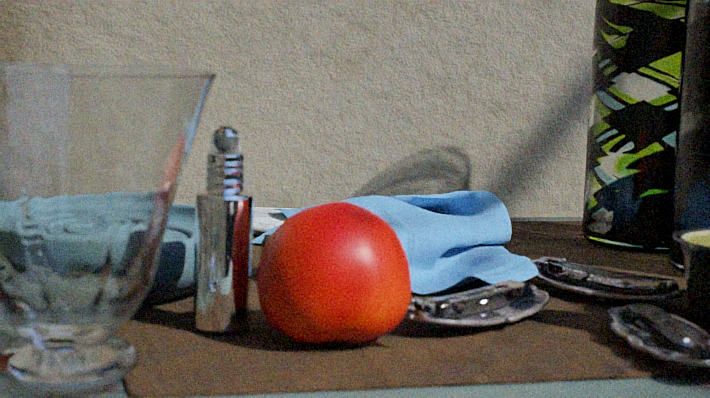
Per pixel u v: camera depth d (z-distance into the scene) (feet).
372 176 2.604
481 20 2.616
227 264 1.502
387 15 2.563
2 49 2.378
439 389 1.336
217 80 2.492
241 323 1.523
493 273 1.766
